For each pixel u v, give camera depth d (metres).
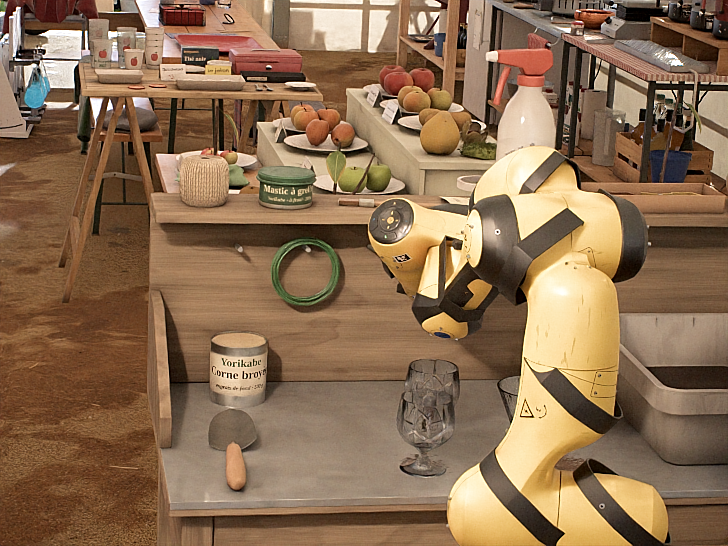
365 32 12.422
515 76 9.610
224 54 6.666
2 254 6.629
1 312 5.906
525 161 2.086
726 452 2.622
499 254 1.982
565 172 2.091
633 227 2.019
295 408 2.780
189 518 2.423
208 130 9.265
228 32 7.305
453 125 3.995
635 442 2.710
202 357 2.868
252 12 12.185
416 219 2.383
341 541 2.480
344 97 10.511
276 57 6.301
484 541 2.004
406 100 4.481
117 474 4.568
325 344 2.900
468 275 2.237
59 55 11.549
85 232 5.995
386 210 2.403
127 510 4.344
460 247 2.372
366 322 2.903
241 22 7.658
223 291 2.844
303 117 4.685
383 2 12.385
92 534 4.194
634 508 1.985
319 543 2.475
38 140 8.773
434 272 2.383
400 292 2.676
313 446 2.622
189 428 2.669
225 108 9.936
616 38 7.739
